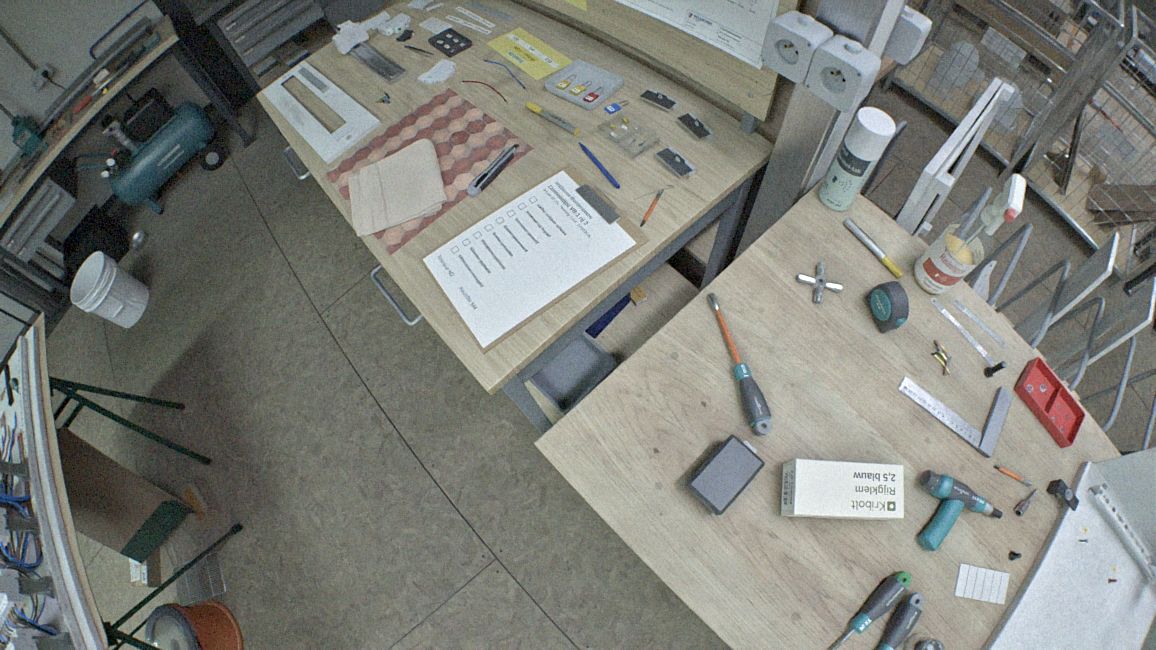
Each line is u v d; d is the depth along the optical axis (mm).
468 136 872
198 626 1164
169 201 2175
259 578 1401
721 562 593
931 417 637
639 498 632
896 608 544
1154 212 1170
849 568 573
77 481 1078
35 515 654
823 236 763
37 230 1442
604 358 1368
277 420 1619
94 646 574
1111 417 665
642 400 681
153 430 1639
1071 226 1718
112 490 1184
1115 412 664
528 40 986
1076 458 582
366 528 1459
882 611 523
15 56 1038
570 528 1430
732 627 560
